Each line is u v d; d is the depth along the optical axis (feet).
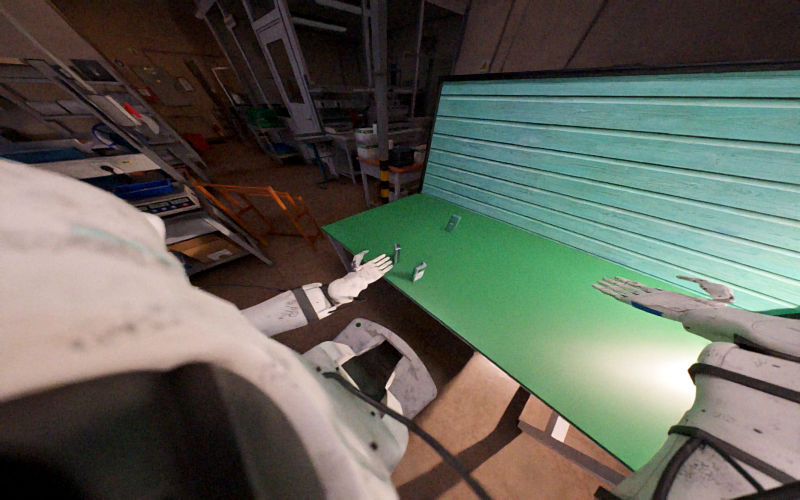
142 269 0.195
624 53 6.862
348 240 2.749
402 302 4.359
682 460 0.527
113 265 0.173
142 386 0.173
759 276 1.689
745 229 1.579
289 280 4.835
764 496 0.363
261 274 4.984
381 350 2.004
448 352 3.521
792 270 1.552
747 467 0.496
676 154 1.572
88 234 0.186
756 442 0.522
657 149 1.621
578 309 1.896
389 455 0.566
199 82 15.994
